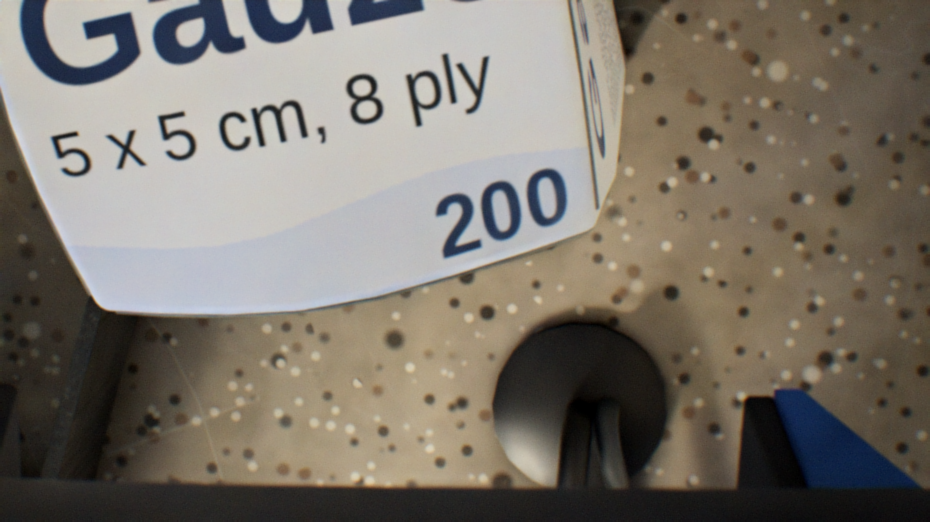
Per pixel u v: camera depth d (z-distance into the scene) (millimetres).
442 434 369
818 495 64
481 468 369
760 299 360
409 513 61
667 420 364
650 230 361
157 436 375
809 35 354
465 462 369
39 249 374
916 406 359
